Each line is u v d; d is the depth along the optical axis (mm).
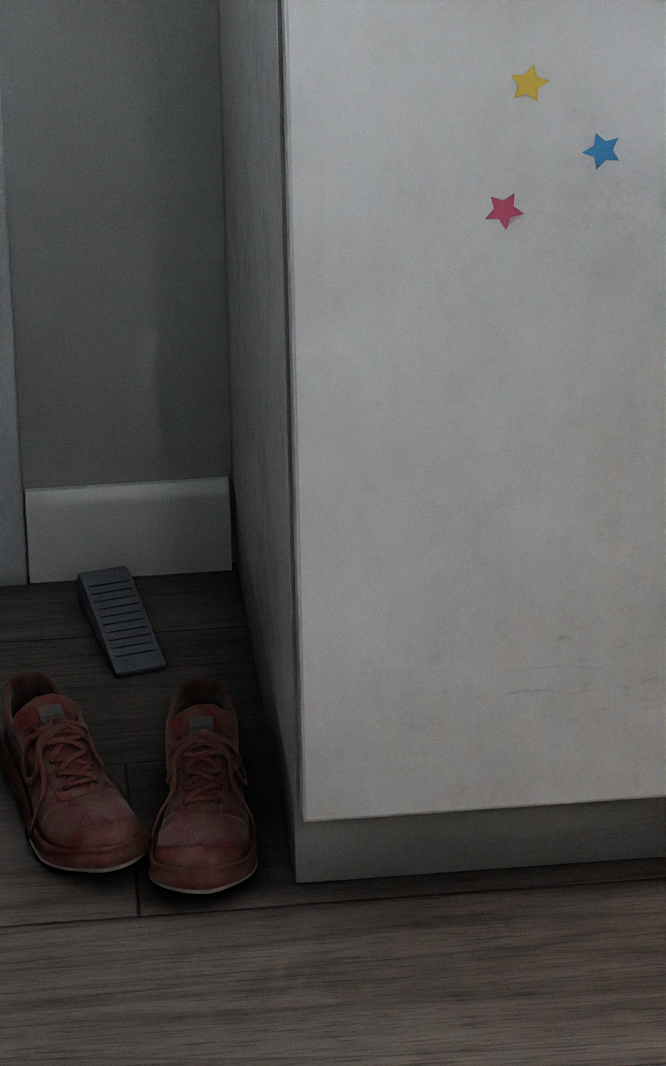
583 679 1813
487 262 1720
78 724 1990
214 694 2041
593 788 1838
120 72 2218
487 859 1913
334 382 1736
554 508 1774
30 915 1881
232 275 2193
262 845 1952
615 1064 1714
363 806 1828
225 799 1935
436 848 1907
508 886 1896
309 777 1818
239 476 2234
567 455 1764
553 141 1700
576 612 1798
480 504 1769
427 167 1698
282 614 1871
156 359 2294
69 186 2243
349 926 1858
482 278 1723
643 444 1766
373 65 1676
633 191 1714
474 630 1796
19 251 2256
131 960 1829
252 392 2042
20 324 2275
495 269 1722
